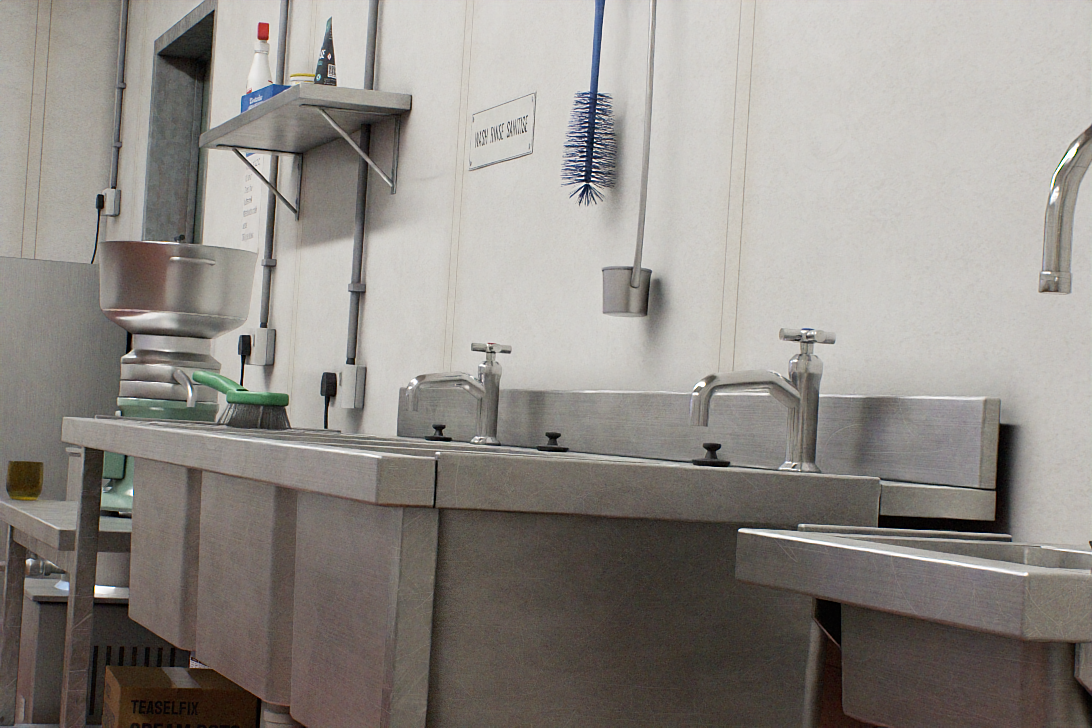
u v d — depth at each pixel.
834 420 2.536
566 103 3.565
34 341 7.263
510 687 2.143
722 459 2.816
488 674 2.136
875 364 2.536
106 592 5.489
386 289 4.493
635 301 3.121
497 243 3.846
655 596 2.188
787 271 2.766
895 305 2.501
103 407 7.332
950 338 2.383
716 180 2.989
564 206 3.541
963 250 2.370
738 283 2.901
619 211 3.315
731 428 2.797
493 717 2.139
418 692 2.072
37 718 5.353
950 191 2.404
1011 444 2.255
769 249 2.820
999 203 2.308
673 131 3.141
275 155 5.455
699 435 2.889
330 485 2.193
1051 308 2.203
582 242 3.454
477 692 2.133
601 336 3.350
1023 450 2.234
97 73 8.065
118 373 7.348
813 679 2.246
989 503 2.237
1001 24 2.329
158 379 4.655
